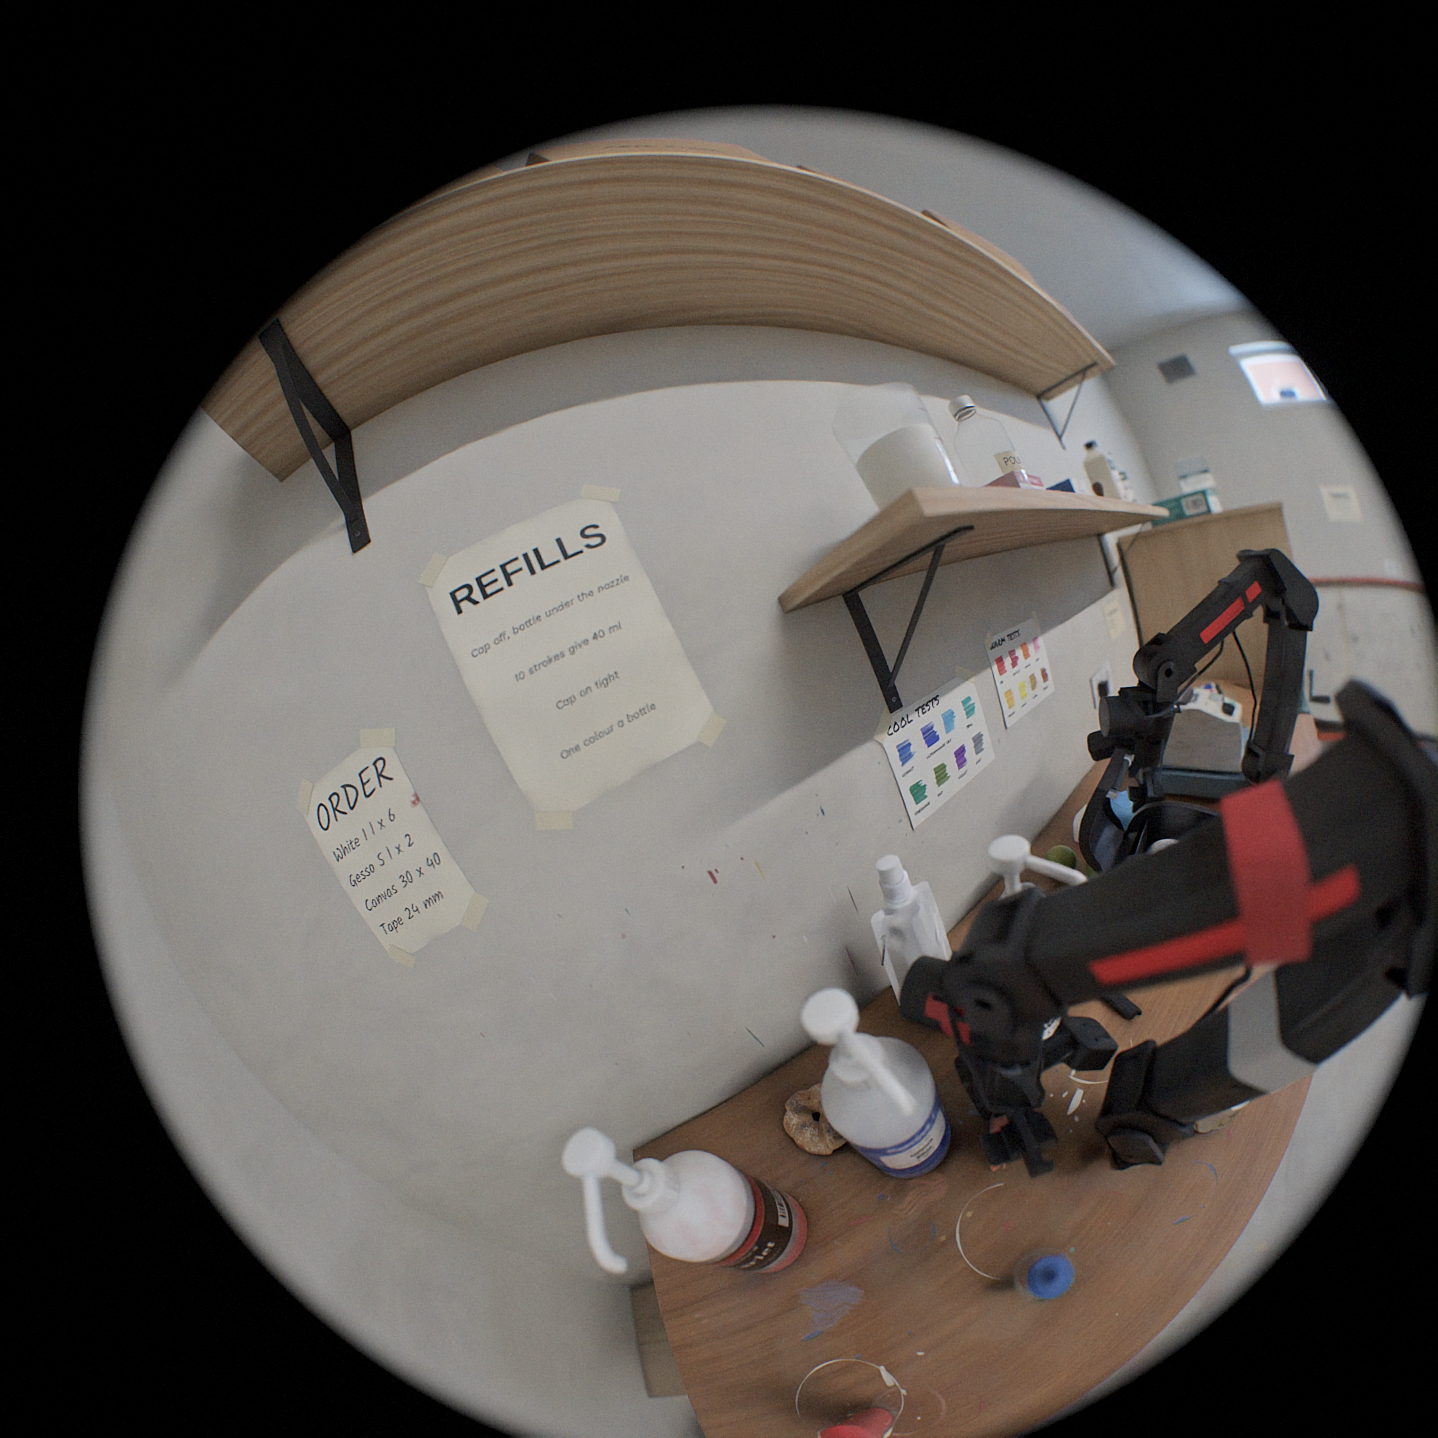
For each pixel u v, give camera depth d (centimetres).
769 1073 46.5
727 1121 38.7
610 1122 37.9
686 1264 21.1
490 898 30.3
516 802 30.6
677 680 34.9
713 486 32.8
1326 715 64.7
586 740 32.3
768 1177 29.8
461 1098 29.6
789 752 40.6
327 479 13.1
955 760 50.8
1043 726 60.9
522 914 31.8
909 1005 25.8
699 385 29.4
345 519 17.6
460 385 18.8
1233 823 7.7
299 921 20.7
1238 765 34.3
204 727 12.5
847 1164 28.5
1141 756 39.9
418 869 26.9
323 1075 20.7
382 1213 18.1
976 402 46.6
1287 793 5.8
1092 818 35.6
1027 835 62.8
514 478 24.9
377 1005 25.2
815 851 43.7
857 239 14.7
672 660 34.4
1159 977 9.9
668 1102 40.9
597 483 28.3
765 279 20.9
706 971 40.4
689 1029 40.6
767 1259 17.9
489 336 15.6
